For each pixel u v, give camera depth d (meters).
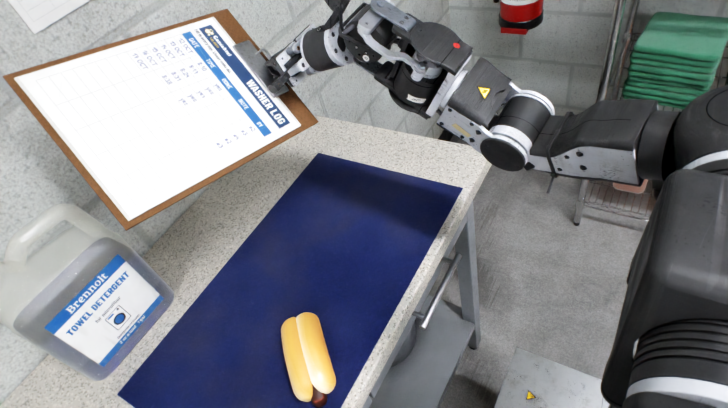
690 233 0.288
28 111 0.700
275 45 1.103
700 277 0.270
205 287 0.841
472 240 1.116
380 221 0.855
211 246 0.907
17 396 0.771
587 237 1.737
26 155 0.712
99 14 0.750
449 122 0.559
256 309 0.783
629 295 0.354
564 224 1.796
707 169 0.360
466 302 1.317
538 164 0.537
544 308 1.588
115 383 0.748
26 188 0.724
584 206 1.697
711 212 0.295
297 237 0.872
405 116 1.787
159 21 0.840
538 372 0.996
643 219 1.606
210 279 0.852
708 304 0.272
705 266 0.272
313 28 0.664
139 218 0.539
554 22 1.707
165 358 0.757
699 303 0.274
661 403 0.267
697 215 0.296
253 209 0.952
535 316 1.575
